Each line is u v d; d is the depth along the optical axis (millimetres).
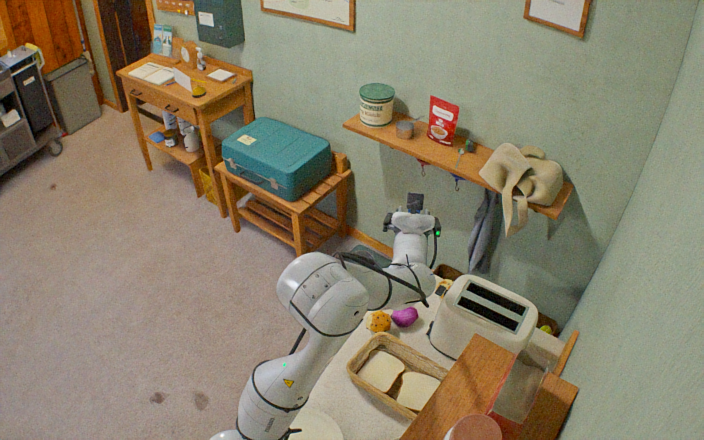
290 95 2540
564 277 2090
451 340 1236
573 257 1995
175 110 2539
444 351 1284
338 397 1206
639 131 1482
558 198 1729
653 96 1372
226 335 2378
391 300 754
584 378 737
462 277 1263
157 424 1982
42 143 3350
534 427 679
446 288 1391
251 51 2520
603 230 1816
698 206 448
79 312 2427
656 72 1316
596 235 1853
